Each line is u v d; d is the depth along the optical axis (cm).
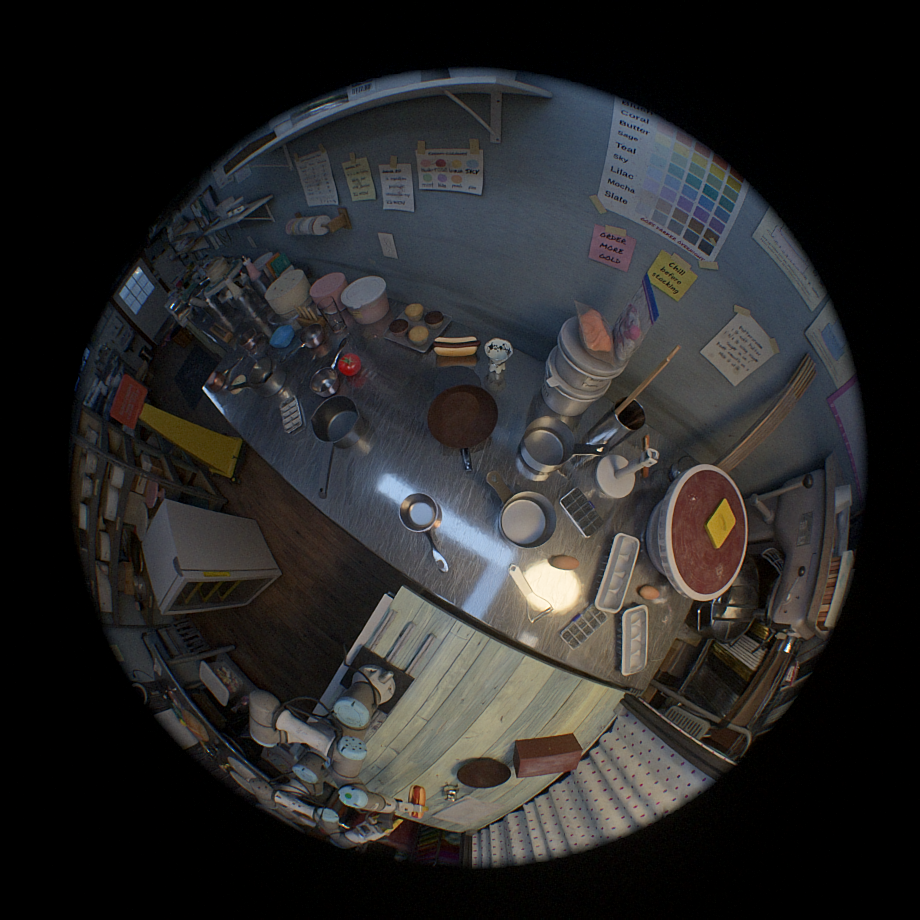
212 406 192.0
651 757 31.7
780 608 30.9
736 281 28.5
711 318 41.8
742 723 28.5
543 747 53.1
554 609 64.5
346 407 78.2
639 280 47.9
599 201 34.9
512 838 25.9
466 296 87.0
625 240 40.6
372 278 83.2
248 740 75.7
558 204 41.1
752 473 66.5
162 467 114.7
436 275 83.7
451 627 71.3
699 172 11.9
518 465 74.9
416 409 80.0
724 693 48.3
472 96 15.5
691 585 48.4
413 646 69.7
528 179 37.7
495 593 66.1
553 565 65.4
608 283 54.3
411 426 78.6
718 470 55.9
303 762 39.0
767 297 24.0
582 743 56.8
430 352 85.5
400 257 81.8
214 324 95.3
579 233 45.9
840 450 21.4
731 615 67.5
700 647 98.4
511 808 45.8
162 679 45.5
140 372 197.7
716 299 36.7
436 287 89.6
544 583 66.4
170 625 111.5
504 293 77.4
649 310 39.9
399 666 67.8
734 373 47.5
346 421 79.0
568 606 64.5
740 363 43.9
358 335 88.8
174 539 76.4
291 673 133.1
